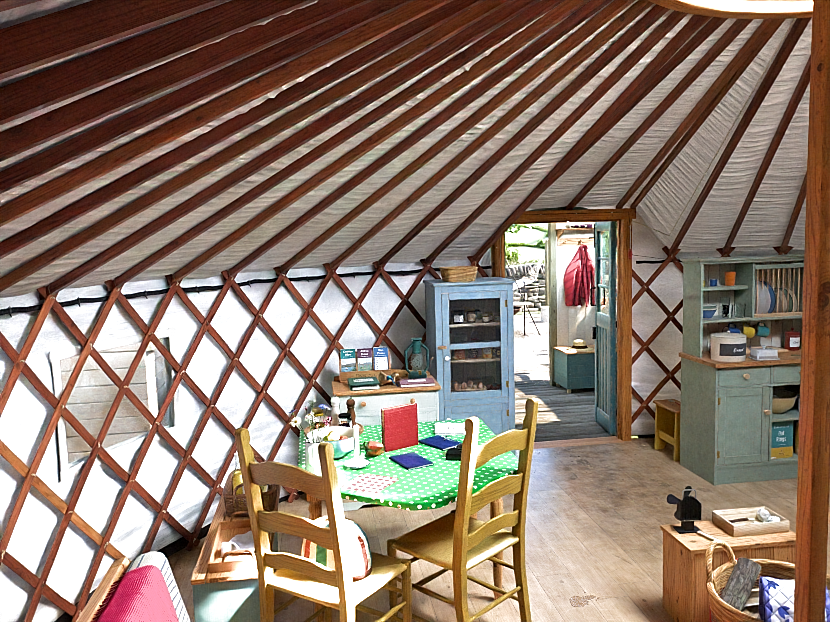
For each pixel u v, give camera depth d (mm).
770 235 5294
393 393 4459
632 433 5874
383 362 4729
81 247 2750
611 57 3214
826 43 1659
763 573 2620
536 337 11719
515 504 3001
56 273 2919
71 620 3278
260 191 3089
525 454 2936
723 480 4765
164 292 3808
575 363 7540
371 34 1932
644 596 3344
